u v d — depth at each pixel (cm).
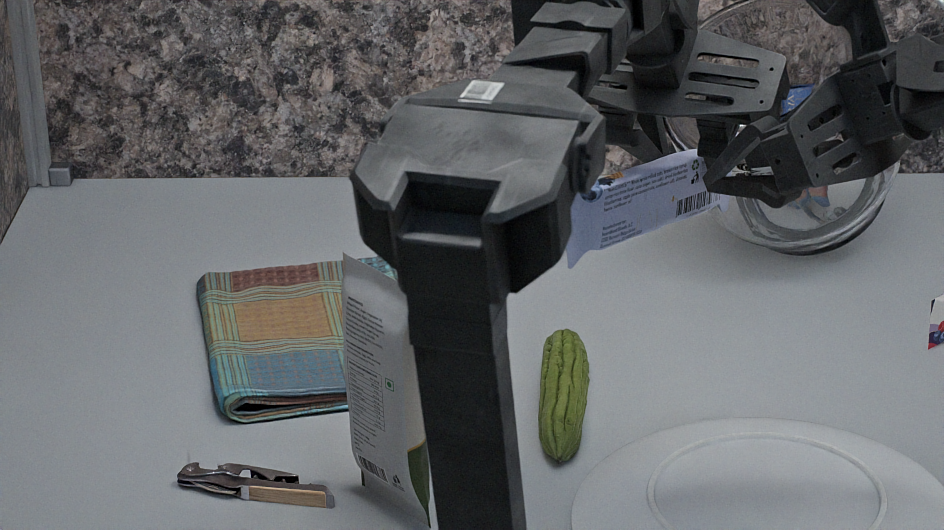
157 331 180.6
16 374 174.7
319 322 178.7
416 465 151.5
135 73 203.1
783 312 181.1
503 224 99.4
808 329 178.4
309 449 163.6
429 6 199.2
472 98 106.4
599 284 186.3
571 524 153.2
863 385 170.2
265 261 191.6
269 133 205.4
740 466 156.3
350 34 200.7
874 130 131.6
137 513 156.4
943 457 160.6
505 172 99.2
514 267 101.1
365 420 152.6
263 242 194.9
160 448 164.2
